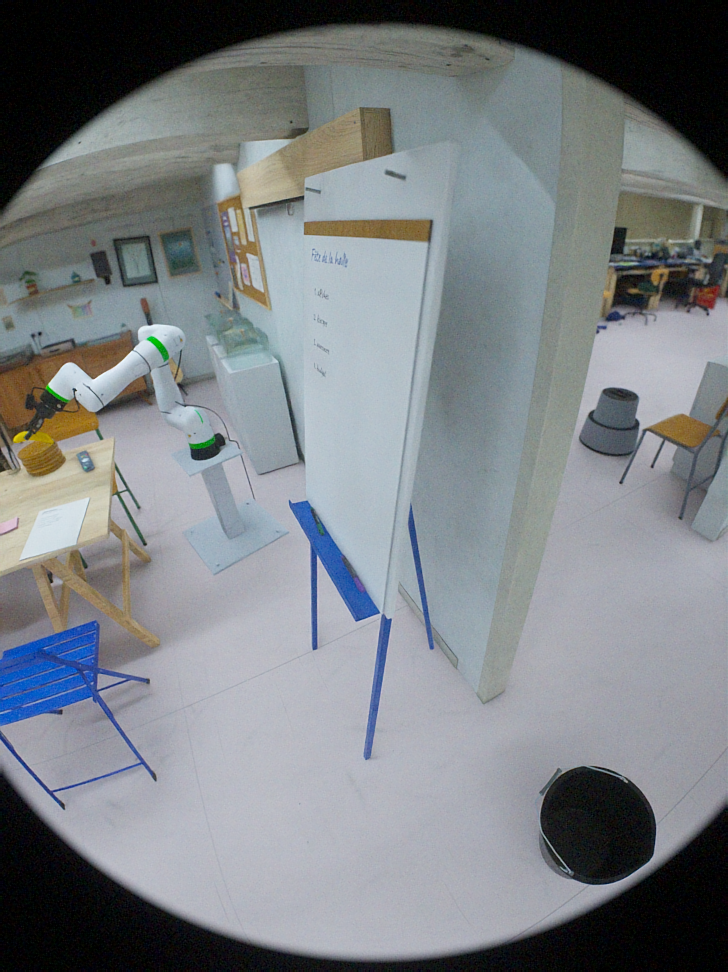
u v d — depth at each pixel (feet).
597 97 1.623
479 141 2.306
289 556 7.424
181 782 4.416
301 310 6.472
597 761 4.340
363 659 5.683
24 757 4.494
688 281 19.999
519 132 2.039
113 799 4.207
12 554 4.230
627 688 5.011
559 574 6.684
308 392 3.708
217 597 6.736
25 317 11.440
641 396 12.032
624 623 5.814
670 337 16.908
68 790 4.229
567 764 4.359
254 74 3.594
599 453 9.568
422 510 4.848
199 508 8.772
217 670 5.642
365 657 5.706
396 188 1.963
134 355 5.330
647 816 3.162
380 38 1.530
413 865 3.691
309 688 5.374
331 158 3.444
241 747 4.762
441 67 2.004
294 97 3.907
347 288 2.626
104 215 10.542
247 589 6.846
